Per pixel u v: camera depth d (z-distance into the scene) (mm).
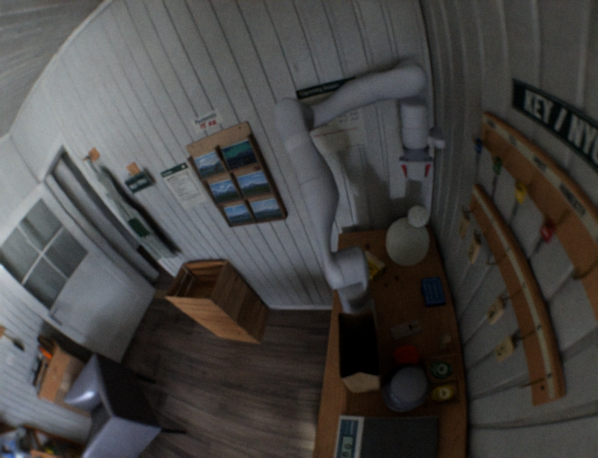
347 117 708
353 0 426
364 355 635
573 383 100
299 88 669
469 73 321
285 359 1560
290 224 1144
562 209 149
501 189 325
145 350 1955
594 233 97
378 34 488
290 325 1762
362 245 961
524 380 220
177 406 1436
